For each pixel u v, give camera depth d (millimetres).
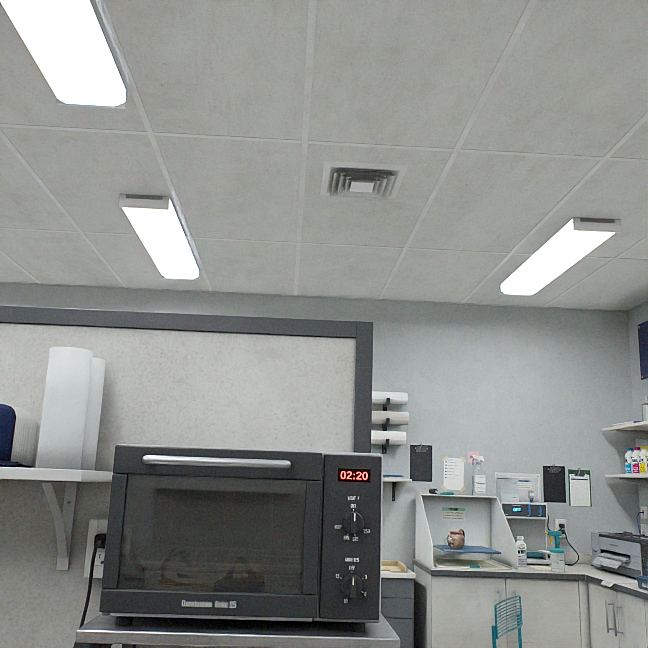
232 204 3478
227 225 3767
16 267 4675
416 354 5090
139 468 1183
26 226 3892
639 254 3991
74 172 3175
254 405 1628
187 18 2086
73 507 1546
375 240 3917
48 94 2530
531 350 5139
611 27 2058
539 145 2775
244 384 1637
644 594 3496
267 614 1143
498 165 2959
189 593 1144
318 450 1613
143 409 1614
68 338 1641
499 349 5129
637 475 4455
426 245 3968
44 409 1398
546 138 2718
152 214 3465
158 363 1638
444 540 4766
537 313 5203
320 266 4421
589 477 4952
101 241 4096
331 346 1667
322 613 1159
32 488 1564
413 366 5070
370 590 1170
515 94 2424
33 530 1545
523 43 2146
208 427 1612
